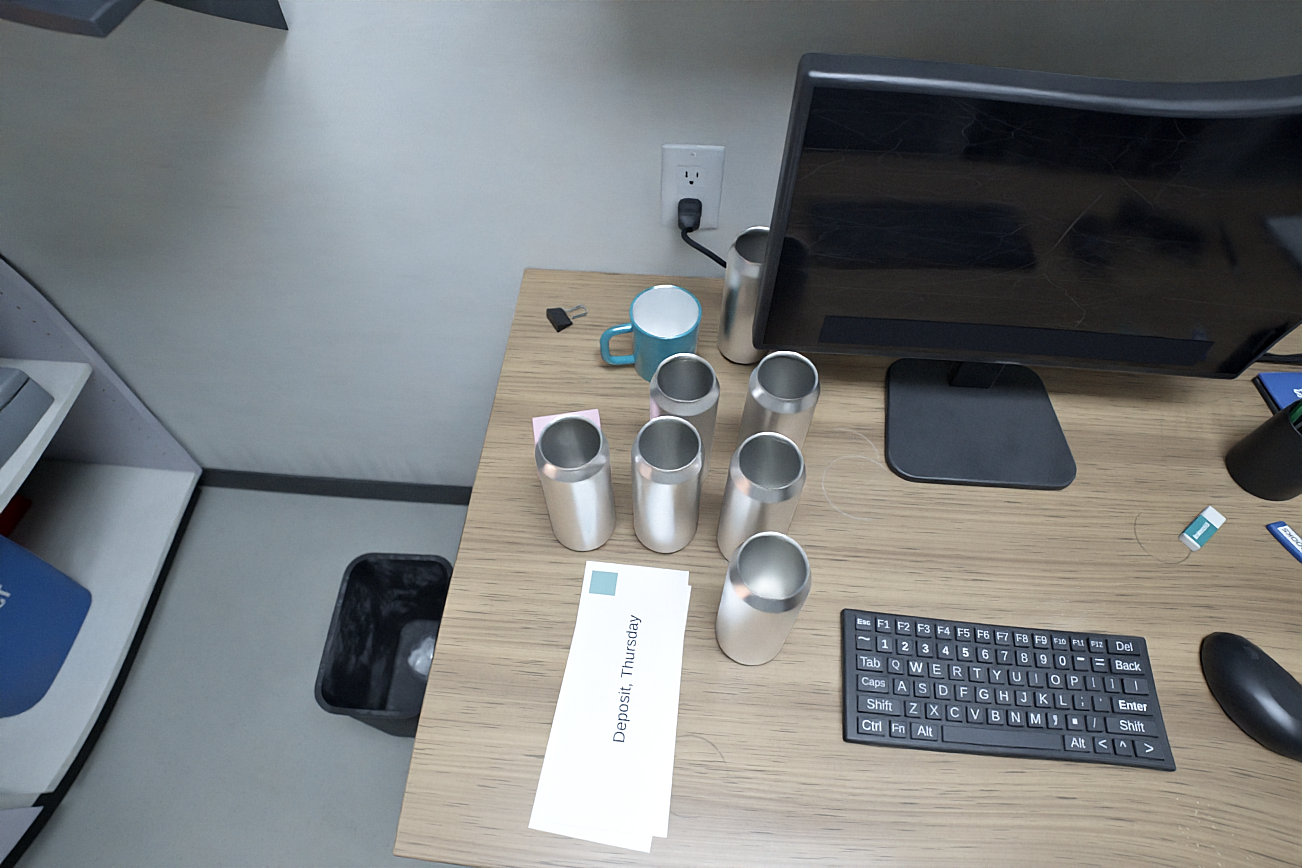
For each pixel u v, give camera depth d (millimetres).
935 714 650
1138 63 692
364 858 1226
